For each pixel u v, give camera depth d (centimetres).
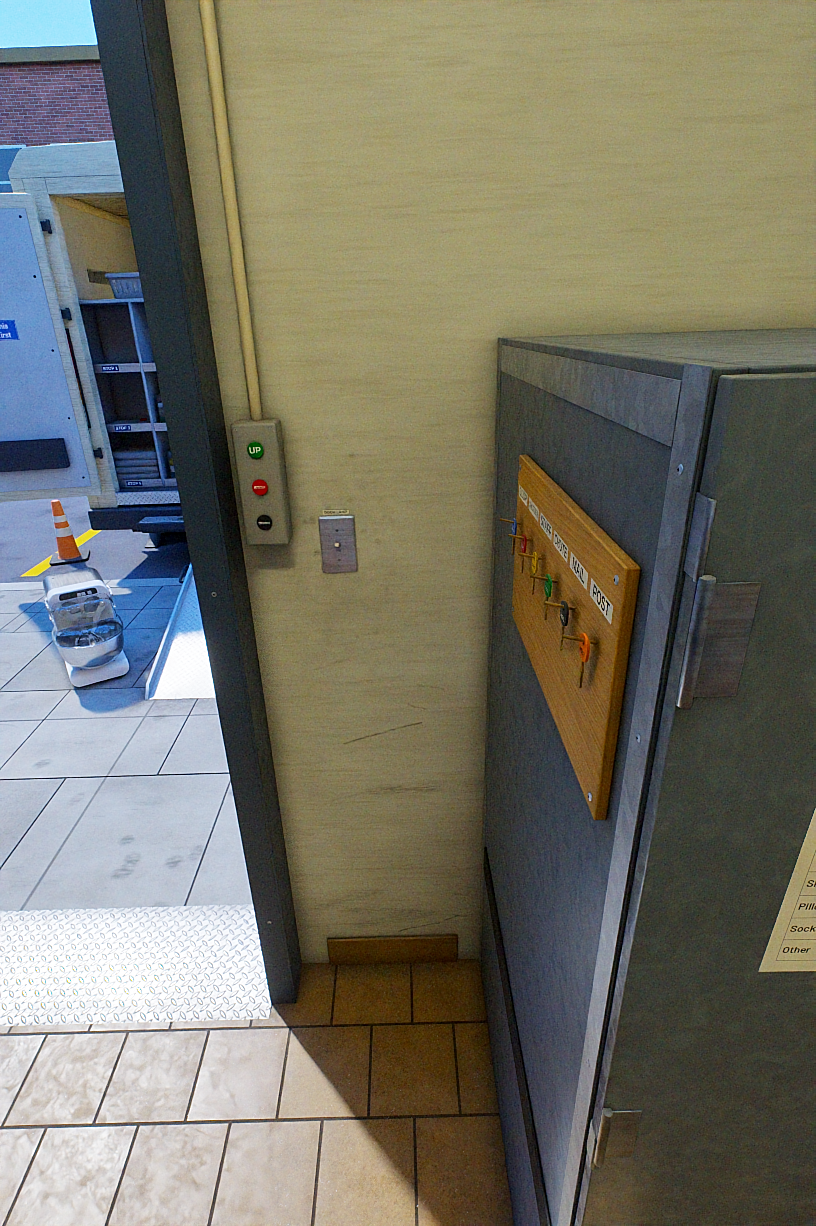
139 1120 139.5
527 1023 99.6
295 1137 135.7
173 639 327.6
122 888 197.9
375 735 141.3
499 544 113.5
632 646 48.4
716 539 36.6
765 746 42.9
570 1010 71.4
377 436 113.9
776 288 104.4
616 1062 57.6
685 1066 58.0
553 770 76.2
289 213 99.4
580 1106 67.7
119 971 171.8
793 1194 67.7
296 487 117.6
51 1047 154.4
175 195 90.5
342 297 104.4
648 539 44.6
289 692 136.4
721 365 35.5
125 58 82.5
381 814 150.9
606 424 52.9
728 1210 69.0
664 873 47.8
